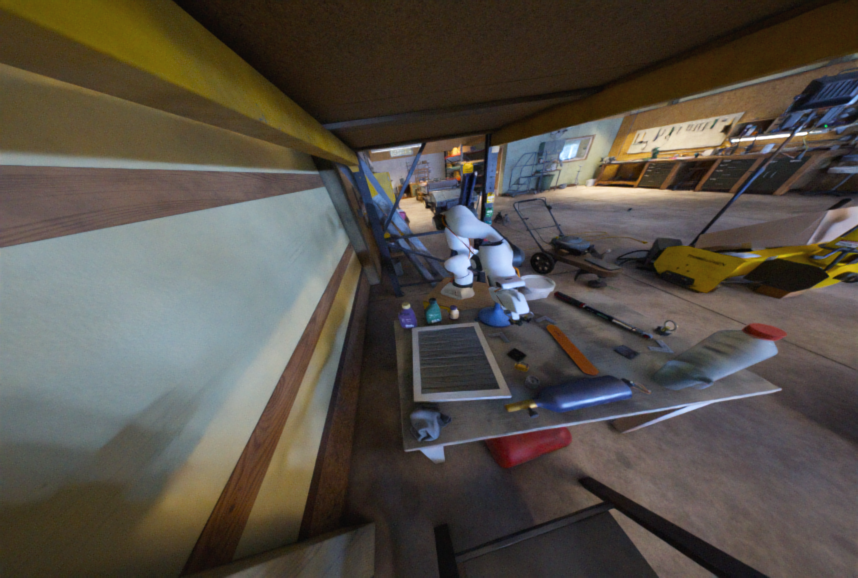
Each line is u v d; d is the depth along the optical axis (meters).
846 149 3.394
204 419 0.464
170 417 0.407
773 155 1.729
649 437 0.988
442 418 0.574
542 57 0.428
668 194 5.026
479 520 0.825
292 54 0.306
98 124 0.413
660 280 2.057
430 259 2.222
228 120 0.257
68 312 0.320
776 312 1.540
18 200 0.301
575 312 0.895
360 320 1.867
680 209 3.915
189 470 0.415
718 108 4.752
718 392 0.556
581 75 0.566
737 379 0.578
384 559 0.770
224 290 0.595
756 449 0.906
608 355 0.694
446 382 0.664
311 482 0.740
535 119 0.997
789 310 1.541
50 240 0.321
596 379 0.575
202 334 0.506
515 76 0.508
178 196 0.532
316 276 1.210
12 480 0.249
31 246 0.303
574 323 0.840
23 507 0.252
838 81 1.405
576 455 0.963
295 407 0.760
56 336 0.304
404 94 0.524
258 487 0.542
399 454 1.052
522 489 0.887
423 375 0.697
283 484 0.625
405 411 0.614
